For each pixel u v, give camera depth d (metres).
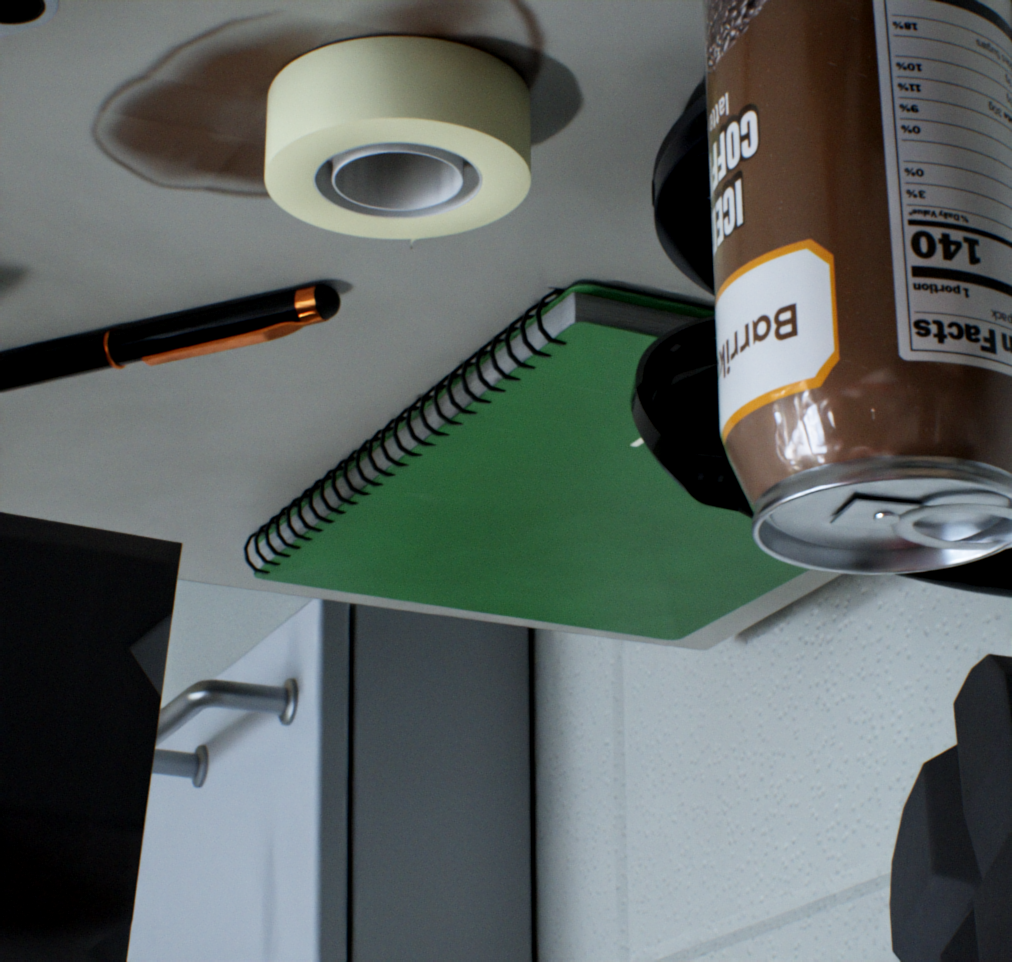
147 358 0.662
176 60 0.545
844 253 0.409
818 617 0.889
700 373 0.599
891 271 0.407
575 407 0.693
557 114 0.570
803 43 0.424
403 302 0.659
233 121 0.569
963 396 0.403
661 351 0.594
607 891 0.999
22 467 0.759
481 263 0.639
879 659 0.851
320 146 0.540
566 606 0.846
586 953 1.007
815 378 0.405
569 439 0.713
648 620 0.860
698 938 0.933
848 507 0.417
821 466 0.405
